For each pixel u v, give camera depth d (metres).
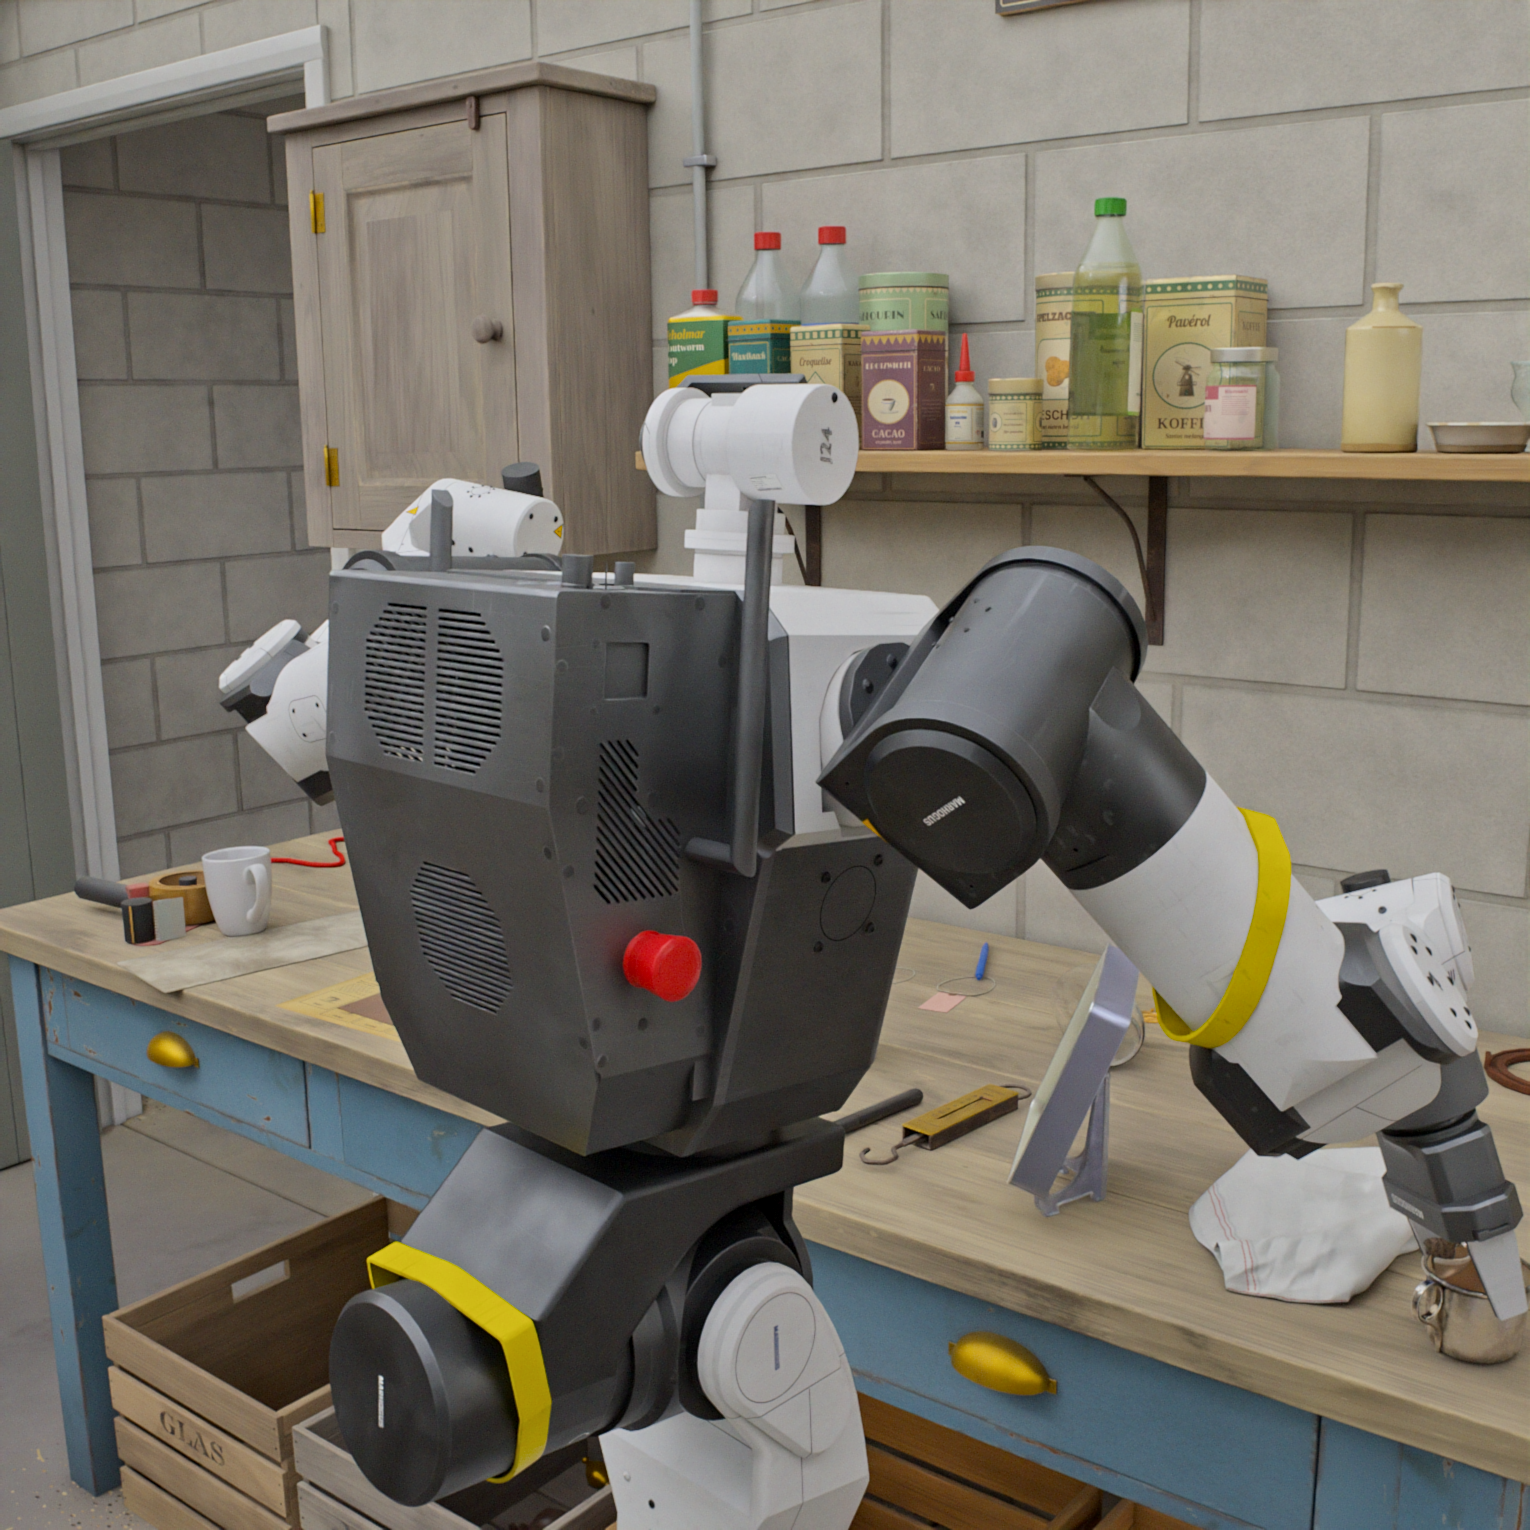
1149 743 0.804
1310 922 0.838
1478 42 1.630
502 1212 0.933
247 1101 1.987
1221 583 1.889
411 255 2.321
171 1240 3.192
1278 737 1.877
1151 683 1.962
